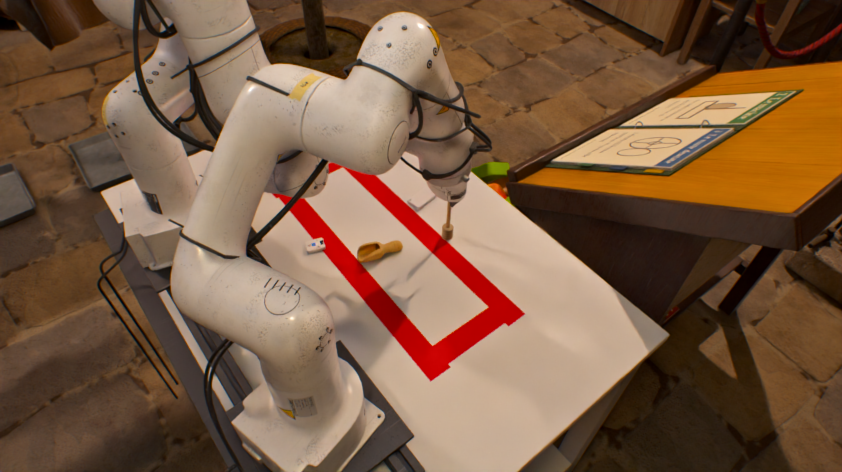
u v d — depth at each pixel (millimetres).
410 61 509
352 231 991
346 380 678
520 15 3106
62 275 1809
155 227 835
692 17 2790
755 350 1707
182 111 786
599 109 2528
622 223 998
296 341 501
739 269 1688
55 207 2012
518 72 2712
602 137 1264
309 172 681
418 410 772
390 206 1035
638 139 1170
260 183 568
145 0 565
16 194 2042
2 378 1566
